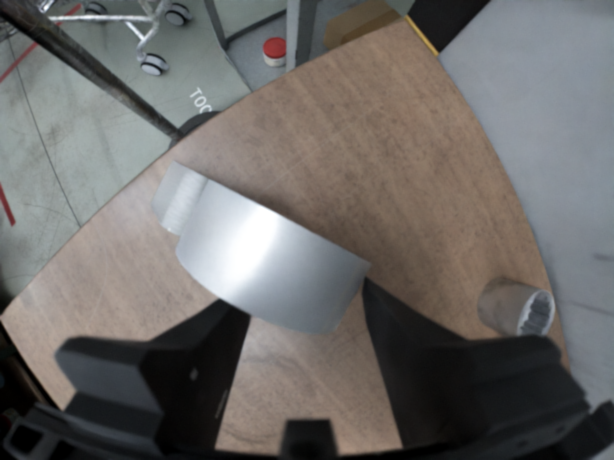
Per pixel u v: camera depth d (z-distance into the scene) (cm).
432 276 19.4
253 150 17.8
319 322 10.3
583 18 7.7
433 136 18.9
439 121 18.9
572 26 8.5
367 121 18.4
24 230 95.9
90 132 97.6
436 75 18.7
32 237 96.6
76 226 99.2
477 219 19.5
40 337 16.7
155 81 99.5
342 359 19.1
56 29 17.7
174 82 100.5
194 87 101.5
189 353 6.5
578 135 12.0
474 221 19.5
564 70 10.5
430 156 18.9
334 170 18.3
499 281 19.2
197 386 6.7
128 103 36.5
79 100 95.9
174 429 5.3
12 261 95.6
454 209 19.3
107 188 100.1
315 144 18.1
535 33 10.6
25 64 90.1
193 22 99.2
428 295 19.4
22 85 90.8
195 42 100.1
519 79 13.7
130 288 17.4
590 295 16.6
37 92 92.5
